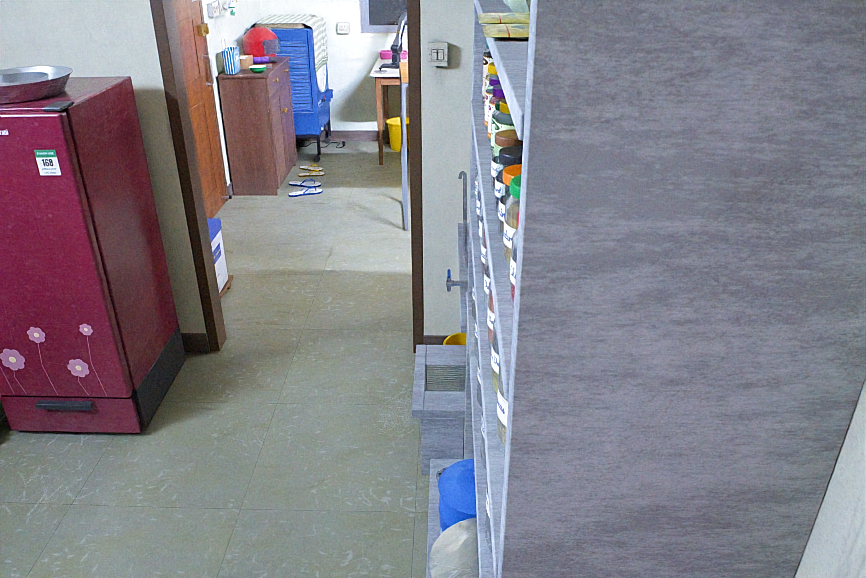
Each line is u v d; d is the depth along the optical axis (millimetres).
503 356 780
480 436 1553
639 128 579
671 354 683
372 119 6406
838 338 670
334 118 6408
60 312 2491
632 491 767
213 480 2567
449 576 1606
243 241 4482
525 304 660
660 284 647
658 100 568
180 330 3291
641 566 823
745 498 769
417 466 2634
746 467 748
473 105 1827
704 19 538
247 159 5096
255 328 3527
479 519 1337
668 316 663
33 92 2272
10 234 2350
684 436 730
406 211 4560
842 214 611
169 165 2912
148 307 2830
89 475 2586
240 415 2907
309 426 2844
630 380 698
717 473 753
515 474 758
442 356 2749
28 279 2430
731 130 578
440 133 2828
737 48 547
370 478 2578
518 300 659
